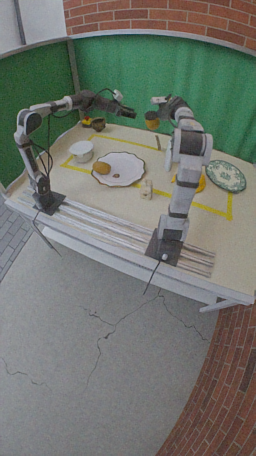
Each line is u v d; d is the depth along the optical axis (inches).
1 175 33.42
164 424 27.76
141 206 31.96
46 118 38.56
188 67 28.62
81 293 50.59
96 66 35.67
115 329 44.78
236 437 10.20
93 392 34.26
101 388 35.05
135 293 50.52
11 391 31.25
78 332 44.13
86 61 34.90
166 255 23.85
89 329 44.71
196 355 39.38
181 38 23.77
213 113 34.75
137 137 44.66
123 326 45.24
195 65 27.74
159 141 43.47
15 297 48.93
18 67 23.89
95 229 28.61
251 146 36.15
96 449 22.38
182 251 26.19
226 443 10.47
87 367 38.49
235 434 10.94
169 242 22.92
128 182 34.20
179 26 23.28
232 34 19.94
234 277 24.19
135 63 32.11
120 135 45.38
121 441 24.61
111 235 27.97
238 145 37.71
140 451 22.06
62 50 30.90
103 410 31.04
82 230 29.47
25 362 37.67
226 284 23.70
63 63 33.65
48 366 37.83
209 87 30.46
